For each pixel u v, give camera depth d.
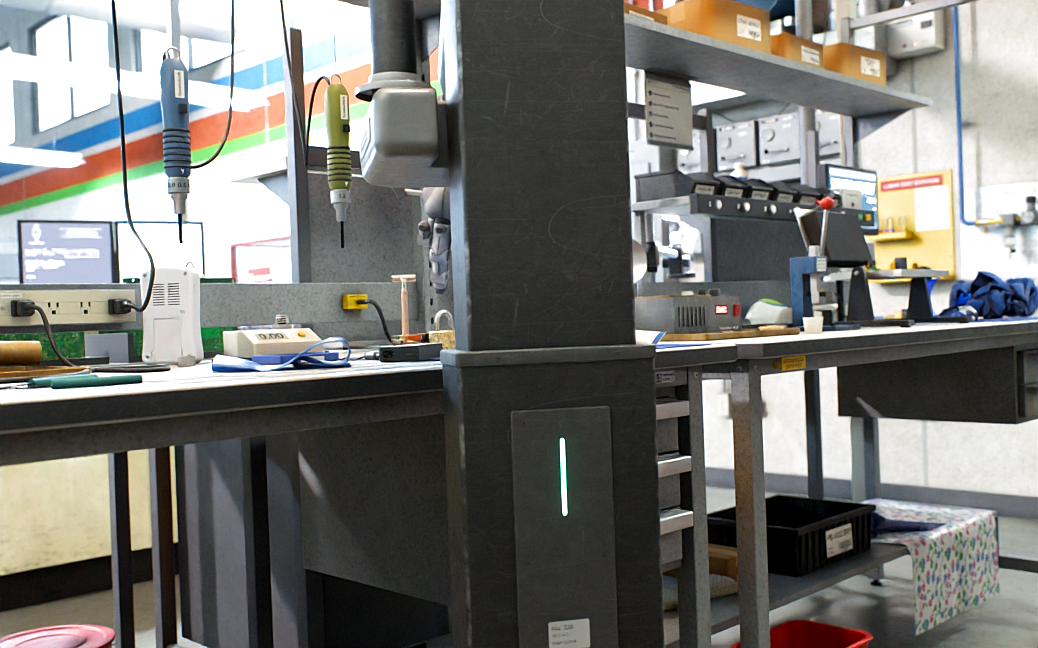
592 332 1.161
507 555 1.123
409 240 2.315
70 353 1.854
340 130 1.558
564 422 1.135
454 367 1.131
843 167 3.359
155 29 8.635
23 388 1.063
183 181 1.379
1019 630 3.008
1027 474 4.525
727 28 2.616
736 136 5.459
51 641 2.222
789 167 5.199
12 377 1.312
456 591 1.179
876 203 3.512
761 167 5.416
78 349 1.864
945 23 4.717
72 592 3.786
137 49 10.540
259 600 2.067
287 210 8.608
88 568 3.828
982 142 4.617
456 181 1.168
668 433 1.700
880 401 3.079
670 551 1.697
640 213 2.683
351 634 2.253
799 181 5.263
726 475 5.618
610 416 1.149
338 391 1.179
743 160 5.433
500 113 1.138
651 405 1.159
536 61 1.147
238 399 1.090
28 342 1.497
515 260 1.142
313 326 2.134
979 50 4.614
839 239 2.721
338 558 1.757
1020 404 2.817
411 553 1.617
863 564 2.636
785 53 2.838
